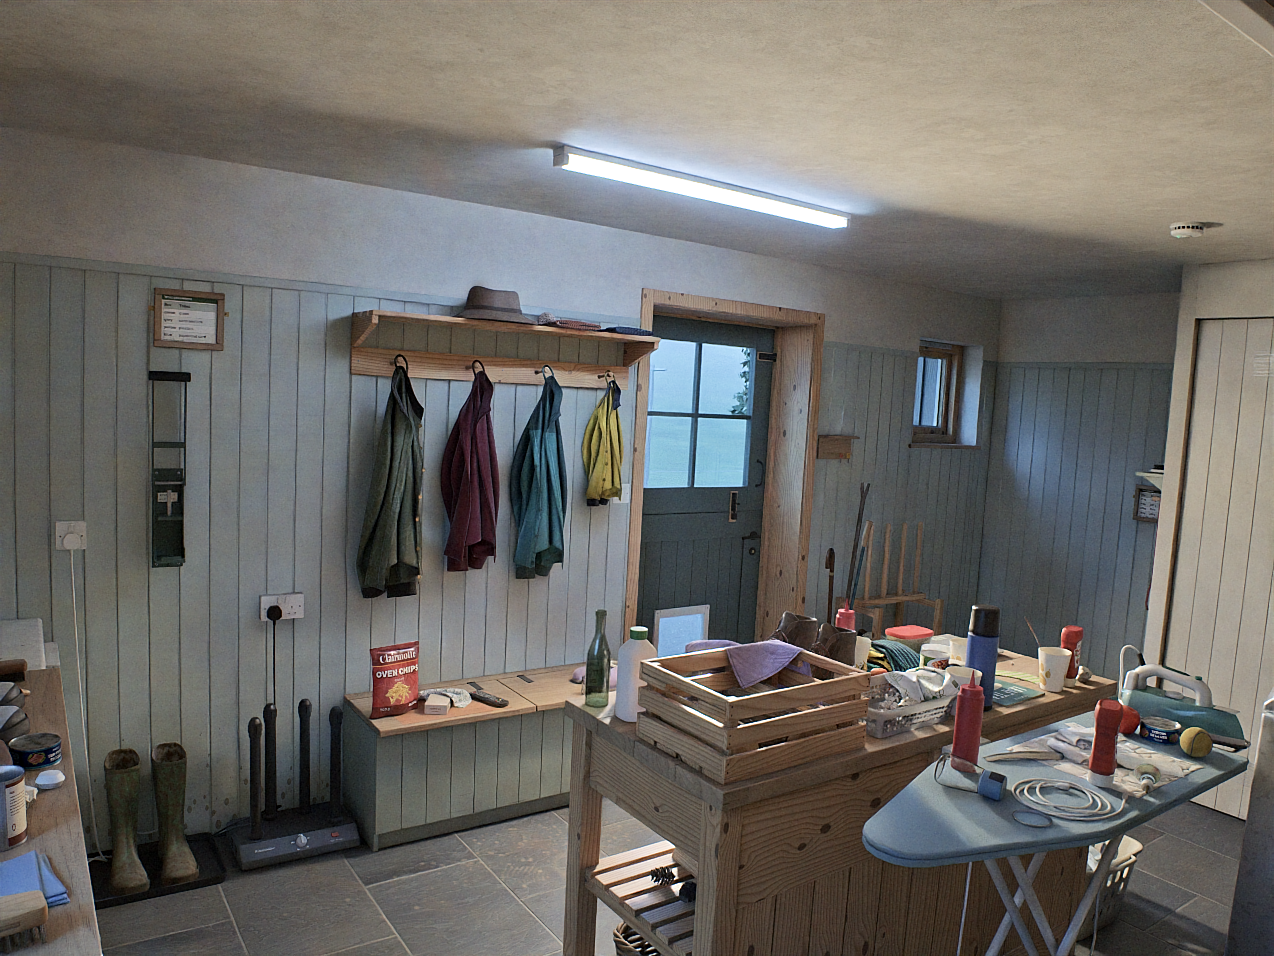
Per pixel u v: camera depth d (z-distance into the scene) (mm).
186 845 2905
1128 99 1918
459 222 3431
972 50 1726
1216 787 3753
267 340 3081
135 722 2963
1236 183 2497
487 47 1860
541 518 3574
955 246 3780
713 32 1725
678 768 1837
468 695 3371
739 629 4835
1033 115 2075
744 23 1674
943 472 5286
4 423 2663
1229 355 3706
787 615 2470
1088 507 5011
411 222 3324
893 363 4931
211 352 2984
